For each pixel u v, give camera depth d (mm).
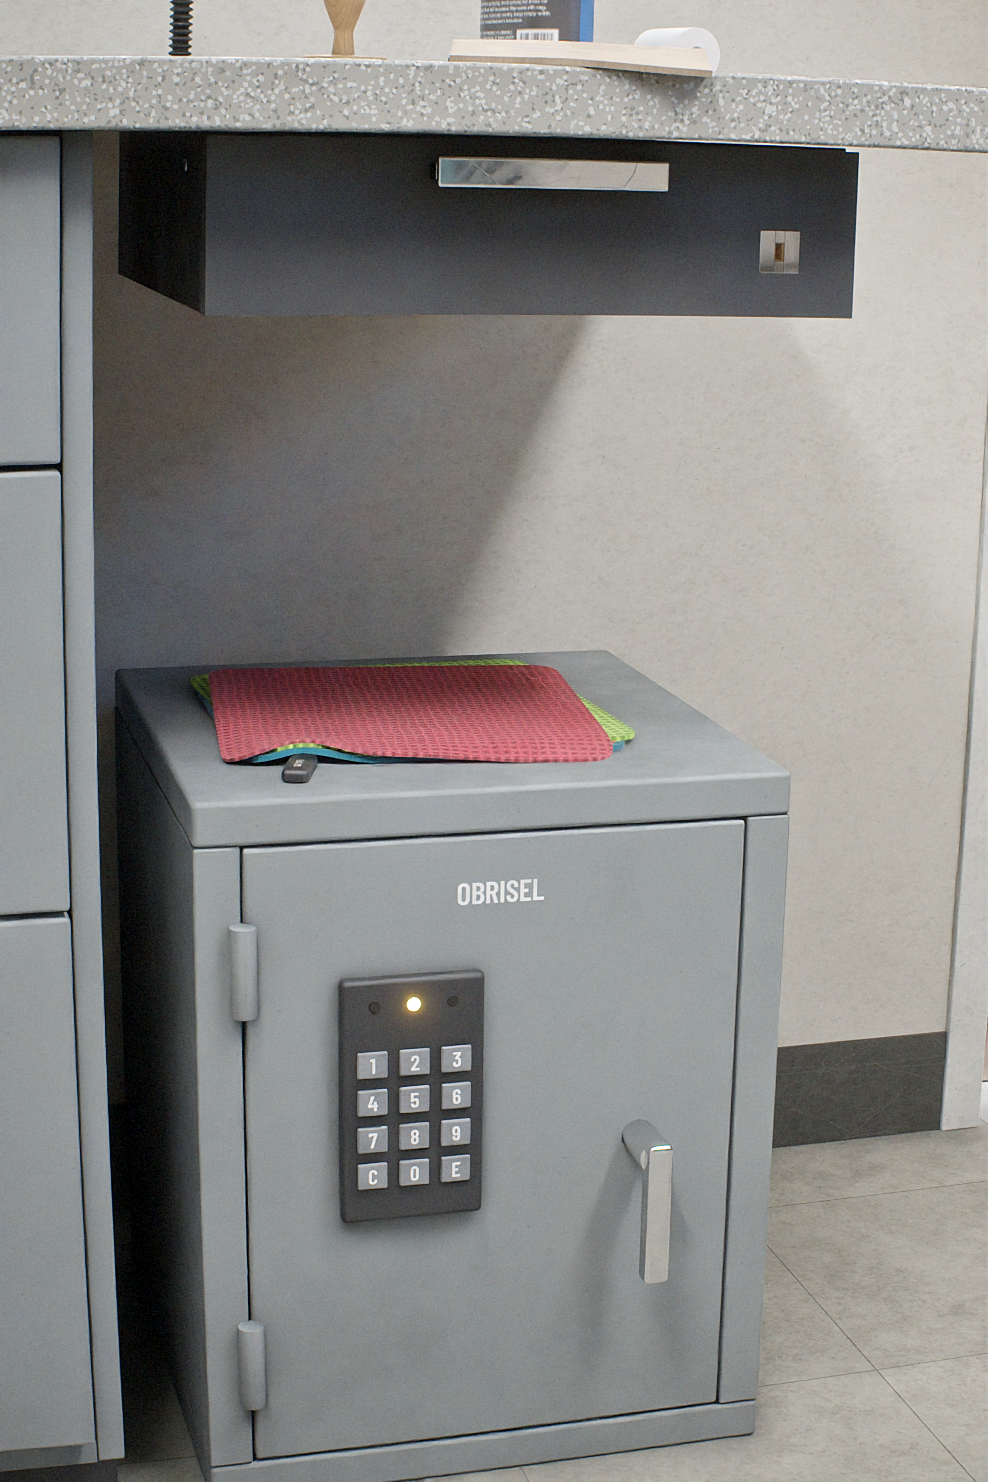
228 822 1533
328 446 1998
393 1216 1625
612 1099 1668
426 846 1579
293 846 1553
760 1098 1704
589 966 1637
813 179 1483
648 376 2069
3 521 1347
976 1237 2116
